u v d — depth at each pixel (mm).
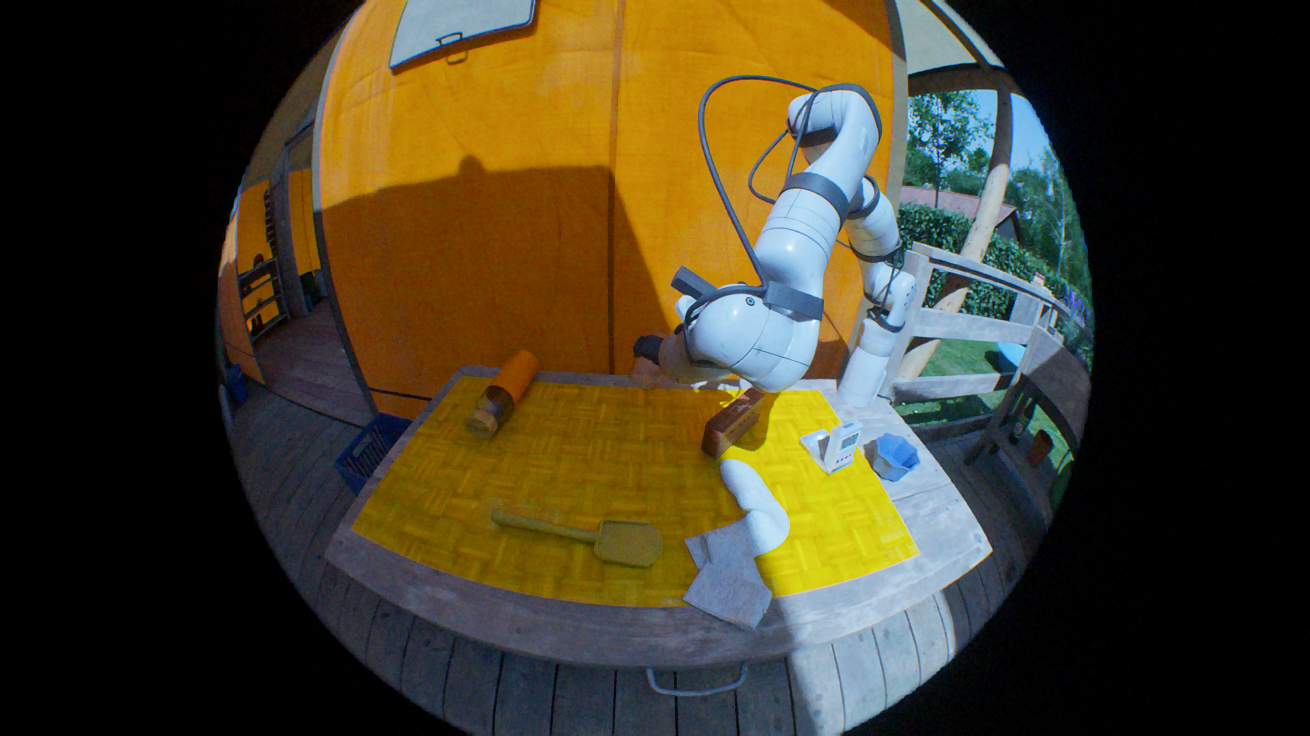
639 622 266
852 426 456
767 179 673
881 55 482
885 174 642
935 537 311
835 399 670
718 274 781
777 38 504
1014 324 782
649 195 691
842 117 259
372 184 627
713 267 773
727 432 489
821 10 444
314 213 632
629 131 623
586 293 797
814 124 290
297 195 1976
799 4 445
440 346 875
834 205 239
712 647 236
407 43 430
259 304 1534
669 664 218
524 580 296
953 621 368
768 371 230
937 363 1943
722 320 221
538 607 268
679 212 710
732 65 548
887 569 290
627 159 652
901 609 225
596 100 588
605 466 484
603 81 567
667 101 592
